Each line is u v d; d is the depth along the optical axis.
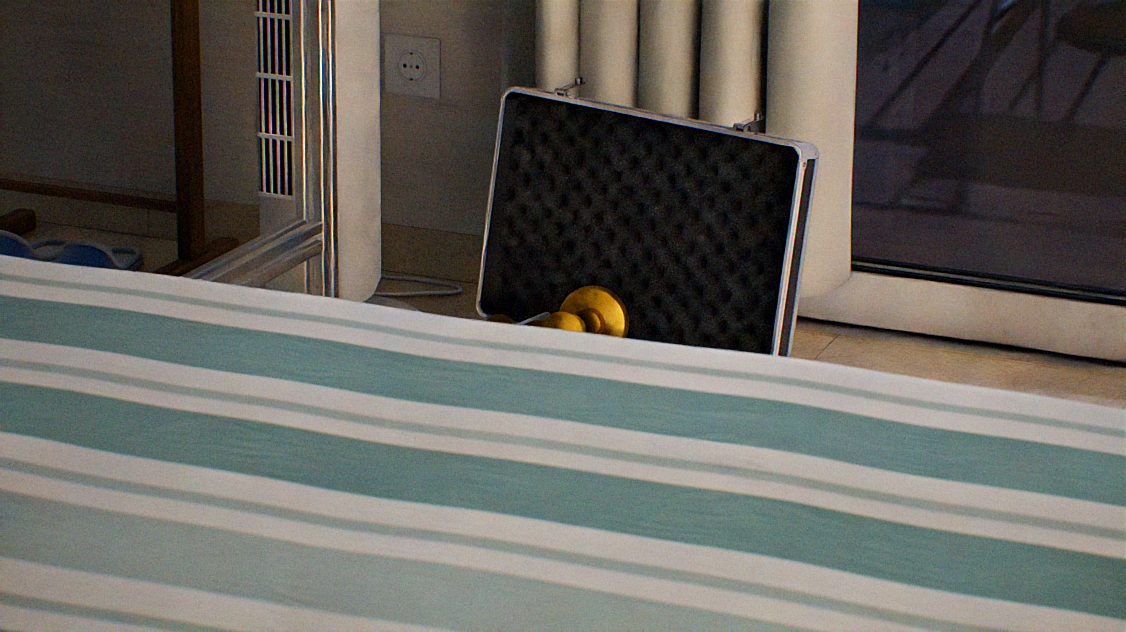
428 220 3.720
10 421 1.494
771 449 1.470
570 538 1.347
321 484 1.412
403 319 1.671
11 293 1.713
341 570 1.305
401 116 3.690
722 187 3.167
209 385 1.556
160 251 3.842
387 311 1.686
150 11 3.800
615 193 3.257
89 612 1.254
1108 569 1.320
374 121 3.398
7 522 1.356
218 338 1.637
